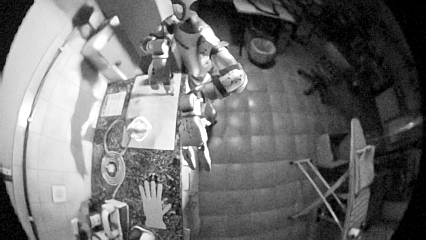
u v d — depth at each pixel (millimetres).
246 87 1616
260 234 1068
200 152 355
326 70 1087
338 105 1513
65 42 241
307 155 1320
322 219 1011
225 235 1095
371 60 962
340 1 1495
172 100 603
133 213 445
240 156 1365
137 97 619
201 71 618
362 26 1236
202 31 414
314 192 1164
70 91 368
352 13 1361
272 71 1695
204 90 381
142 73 1147
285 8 1262
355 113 1456
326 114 1472
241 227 1117
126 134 560
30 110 137
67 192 292
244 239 1062
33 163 135
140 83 646
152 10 531
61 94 311
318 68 1193
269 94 1578
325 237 884
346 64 758
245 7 1115
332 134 1155
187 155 378
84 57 419
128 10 480
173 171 508
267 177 1281
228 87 368
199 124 352
